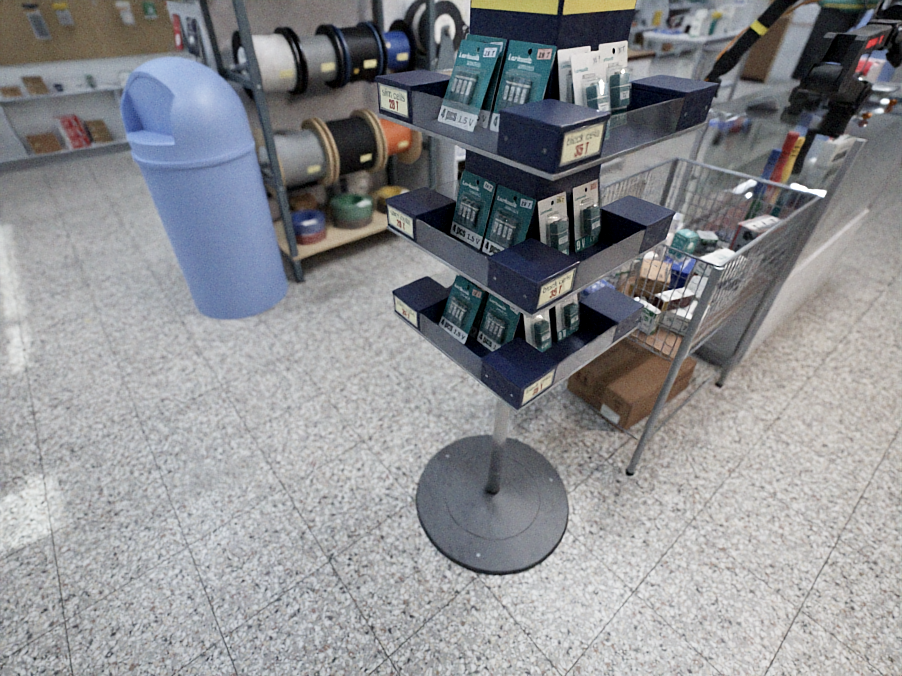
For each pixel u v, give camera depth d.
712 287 1.063
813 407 1.766
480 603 1.221
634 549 1.335
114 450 1.600
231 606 1.213
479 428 1.684
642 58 3.177
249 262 2.070
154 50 4.009
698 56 4.676
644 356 1.770
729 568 1.294
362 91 2.672
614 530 1.380
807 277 1.891
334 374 1.902
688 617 1.197
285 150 2.191
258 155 2.309
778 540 1.358
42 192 3.404
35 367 1.929
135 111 1.788
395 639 1.155
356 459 1.576
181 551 1.326
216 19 2.069
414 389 1.837
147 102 1.724
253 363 1.952
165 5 3.876
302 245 2.451
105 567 1.291
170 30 4.030
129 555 1.317
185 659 1.121
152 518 1.404
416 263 2.603
